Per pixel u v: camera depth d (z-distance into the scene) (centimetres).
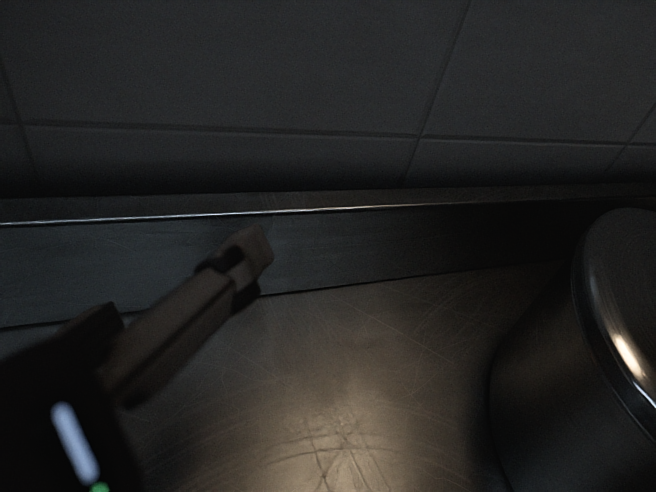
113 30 17.6
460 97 26.3
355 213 25.8
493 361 30.1
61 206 20.0
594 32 26.5
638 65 29.9
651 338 18.9
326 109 23.6
